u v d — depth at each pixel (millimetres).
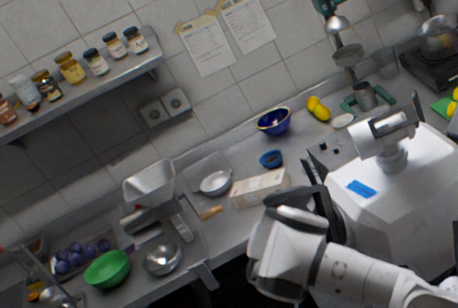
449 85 2449
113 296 2157
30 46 2210
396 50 2754
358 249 1284
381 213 1207
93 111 2410
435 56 2511
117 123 2469
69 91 2189
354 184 1249
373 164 1276
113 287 2196
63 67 2167
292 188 1209
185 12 2361
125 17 2288
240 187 2286
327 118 2563
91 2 2218
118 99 2424
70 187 2521
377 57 2736
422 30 2580
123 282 2199
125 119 2473
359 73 2742
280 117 2653
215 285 2178
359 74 2744
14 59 2211
